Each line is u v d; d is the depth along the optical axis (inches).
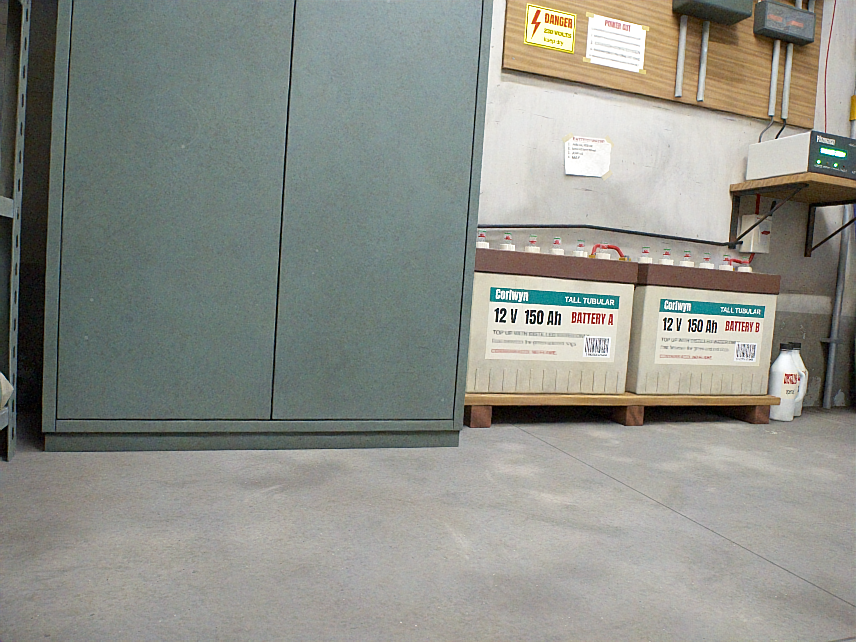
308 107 51.50
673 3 80.48
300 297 52.60
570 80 77.64
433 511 41.64
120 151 47.50
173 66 48.12
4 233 44.92
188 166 49.08
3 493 38.92
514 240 77.65
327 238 52.88
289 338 52.61
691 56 82.52
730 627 28.99
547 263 68.48
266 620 27.15
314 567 32.47
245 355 51.63
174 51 48.05
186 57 48.35
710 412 84.63
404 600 29.75
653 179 83.07
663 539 39.29
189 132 48.89
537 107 77.12
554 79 77.50
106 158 47.25
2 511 36.19
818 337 94.47
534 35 75.37
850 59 92.09
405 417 56.31
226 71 49.33
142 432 49.96
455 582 31.92
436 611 28.95
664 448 62.96
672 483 51.29
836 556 37.99
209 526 36.59
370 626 27.30
